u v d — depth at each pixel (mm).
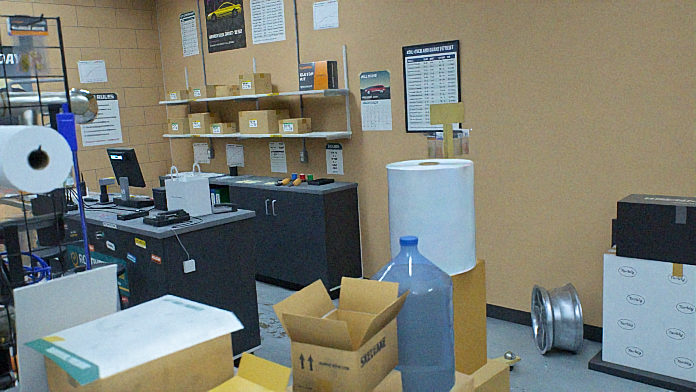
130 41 6246
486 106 3963
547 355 3550
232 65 5711
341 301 1823
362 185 4821
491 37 3861
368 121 4672
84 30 5883
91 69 5958
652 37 3223
